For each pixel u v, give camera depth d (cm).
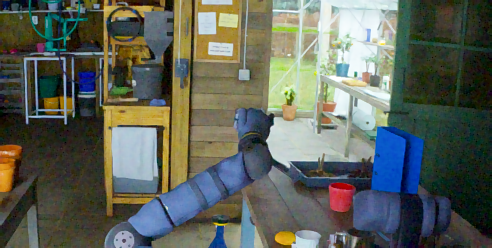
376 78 685.1
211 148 450.1
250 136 127.5
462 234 223.0
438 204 101.5
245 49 424.6
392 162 240.6
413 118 440.0
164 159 460.5
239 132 132.8
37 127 812.2
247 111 136.0
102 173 594.4
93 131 789.3
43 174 587.3
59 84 925.4
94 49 855.8
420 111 438.2
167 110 447.6
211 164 454.3
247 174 123.1
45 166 616.1
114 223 461.1
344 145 751.5
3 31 892.9
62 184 556.0
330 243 202.1
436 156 452.1
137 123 451.3
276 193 265.4
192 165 454.2
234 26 418.3
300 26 886.1
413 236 100.9
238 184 122.3
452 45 421.5
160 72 473.7
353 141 778.7
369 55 756.4
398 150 234.5
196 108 439.4
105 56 497.3
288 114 897.8
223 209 466.9
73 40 863.7
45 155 661.0
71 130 794.3
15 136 755.7
